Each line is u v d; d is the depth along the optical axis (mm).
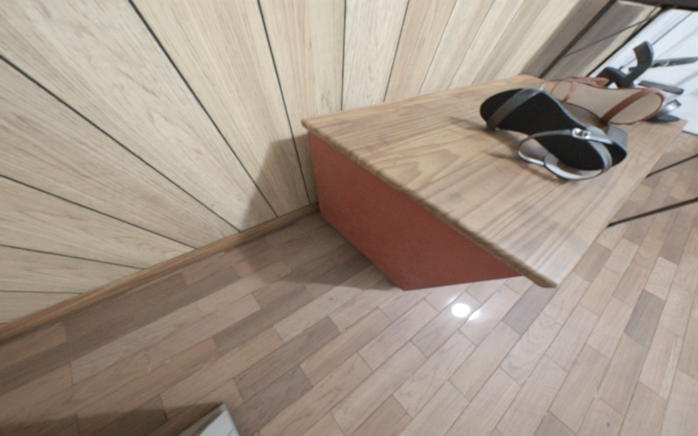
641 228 891
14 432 385
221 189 446
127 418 408
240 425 415
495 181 267
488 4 413
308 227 747
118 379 444
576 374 520
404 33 367
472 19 423
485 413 458
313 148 397
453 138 334
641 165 328
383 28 339
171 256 551
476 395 477
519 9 474
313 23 281
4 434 383
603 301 655
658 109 356
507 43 558
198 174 384
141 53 221
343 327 545
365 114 365
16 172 247
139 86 241
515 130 350
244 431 410
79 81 214
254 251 667
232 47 257
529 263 189
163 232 461
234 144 371
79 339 483
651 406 491
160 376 453
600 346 568
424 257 347
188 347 490
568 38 726
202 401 433
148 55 225
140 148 296
